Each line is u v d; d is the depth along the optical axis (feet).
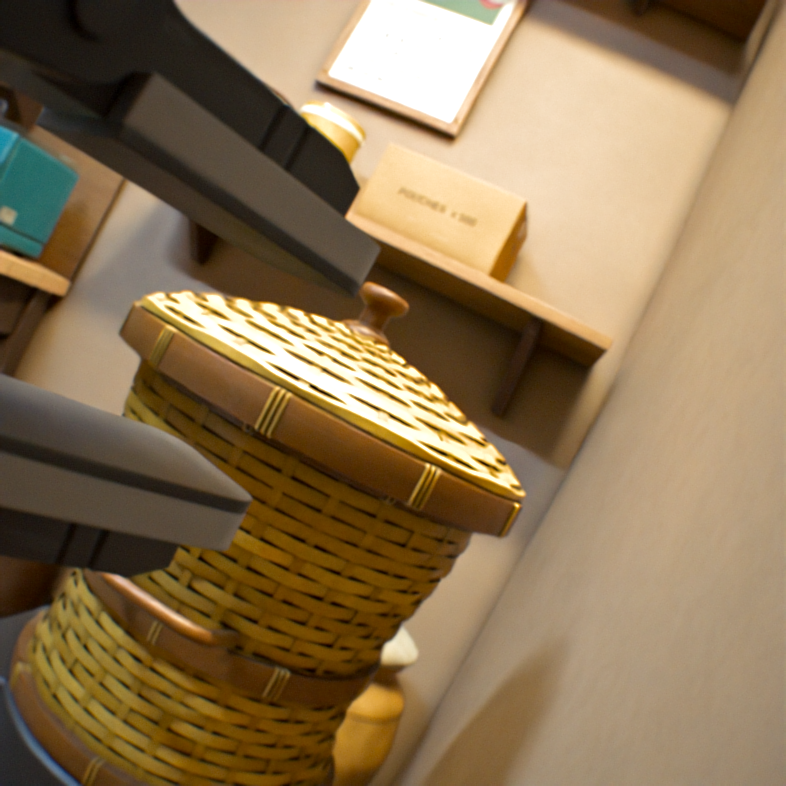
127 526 0.232
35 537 0.222
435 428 1.505
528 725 1.863
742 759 0.701
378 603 1.567
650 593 1.430
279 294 5.330
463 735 2.936
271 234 0.231
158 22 0.172
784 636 0.765
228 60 0.208
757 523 1.037
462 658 4.897
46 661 1.596
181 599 1.478
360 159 5.306
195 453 0.306
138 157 0.193
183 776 1.473
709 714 0.850
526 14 5.174
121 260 5.594
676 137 4.907
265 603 1.468
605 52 5.044
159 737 1.469
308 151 0.244
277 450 1.412
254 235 0.239
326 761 1.965
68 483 0.210
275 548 1.438
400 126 5.273
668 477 1.805
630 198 4.936
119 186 5.593
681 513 1.509
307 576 1.472
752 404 1.362
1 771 1.507
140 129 0.185
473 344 5.054
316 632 1.525
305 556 1.444
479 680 3.473
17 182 4.673
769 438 1.167
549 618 2.490
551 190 5.040
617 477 2.626
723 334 1.945
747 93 4.239
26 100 5.563
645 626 1.343
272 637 1.494
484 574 4.918
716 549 1.168
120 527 0.230
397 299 1.839
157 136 0.189
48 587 4.649
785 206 1.822
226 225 0.250
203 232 5.203
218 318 1.490
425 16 5.247
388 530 1.481
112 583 1.336
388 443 1.384
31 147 4.628
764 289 1.681
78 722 1.494
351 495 1.430
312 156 0.246
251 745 1.545
